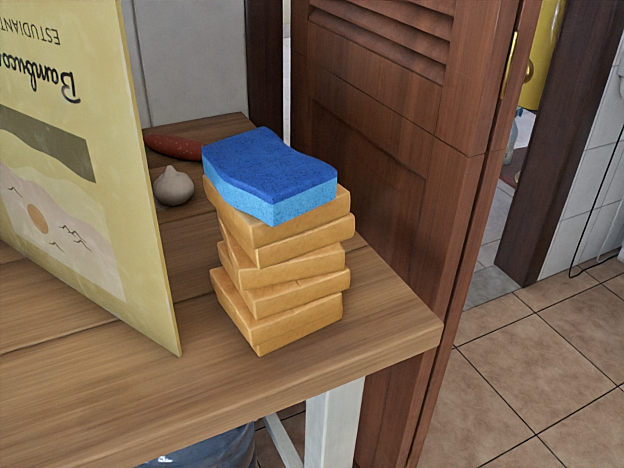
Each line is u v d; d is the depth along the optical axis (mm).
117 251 431
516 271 1765
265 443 1271
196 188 694
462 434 1301
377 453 1014
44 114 391
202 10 793
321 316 471
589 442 1281
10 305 508
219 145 425
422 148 639
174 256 578
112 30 297
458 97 559
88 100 347
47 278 542
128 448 393
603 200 1693
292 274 437
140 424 407
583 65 1331
